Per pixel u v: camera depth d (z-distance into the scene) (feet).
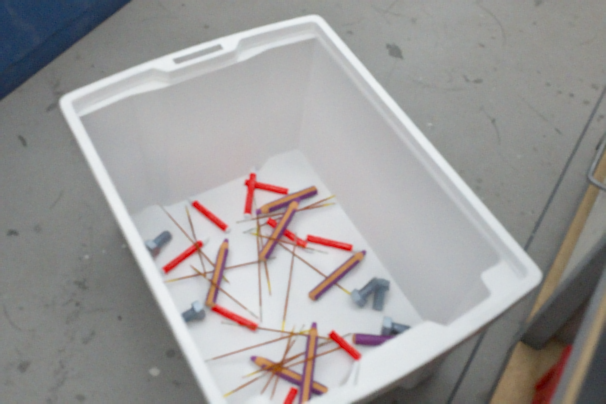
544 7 5.155
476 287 2.704
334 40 3.286
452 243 2.990
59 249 3.582
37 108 4.145
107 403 3.128
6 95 4.176
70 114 2.871
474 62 4.722
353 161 3.533
